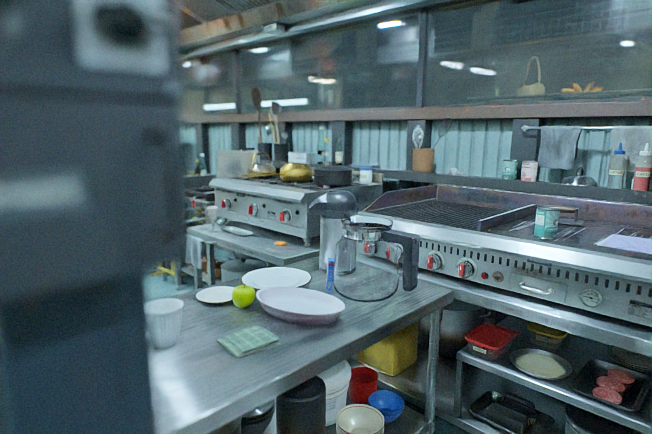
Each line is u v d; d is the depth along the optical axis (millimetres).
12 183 299
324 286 1642
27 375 412
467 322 2165
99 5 295
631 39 3978
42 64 302
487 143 2652
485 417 1724
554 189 2150
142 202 366
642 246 1470
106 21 300
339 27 3273
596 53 4181
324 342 1205
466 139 2729
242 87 8164
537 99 4016
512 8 7919
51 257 323
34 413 421
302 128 3756
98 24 305
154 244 378
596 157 2249
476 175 2715
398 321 1372
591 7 7809
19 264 309
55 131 313
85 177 332
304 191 2385
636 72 3985
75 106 320
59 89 311
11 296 308
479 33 5356
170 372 1048
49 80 306
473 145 2715
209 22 3850
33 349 412
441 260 1726
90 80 325
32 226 311
